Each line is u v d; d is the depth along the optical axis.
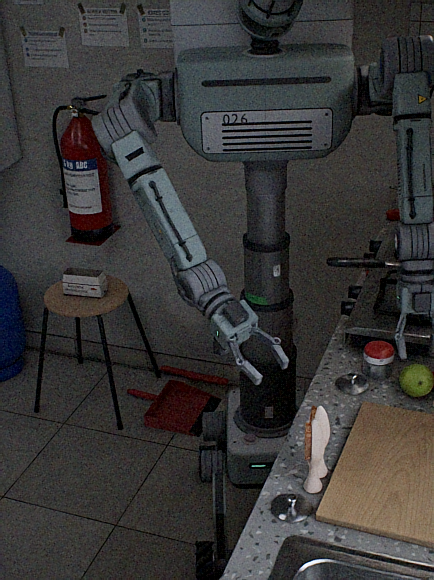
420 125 1.505
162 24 2.676
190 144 1.923
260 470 2.305
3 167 3.013
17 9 2.831
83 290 2.981
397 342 1.600
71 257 3.265
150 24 2.690
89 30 2.774
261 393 2.279
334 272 2.891
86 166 2.851
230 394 2.521
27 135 3.064
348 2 1.935
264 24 1.744
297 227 2.858
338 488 1.390
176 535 2.565
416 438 1.496
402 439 1.495
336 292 2.926
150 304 3.239
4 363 3.293
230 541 2.534
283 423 2.340
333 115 1.870
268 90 1.841
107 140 1.562
